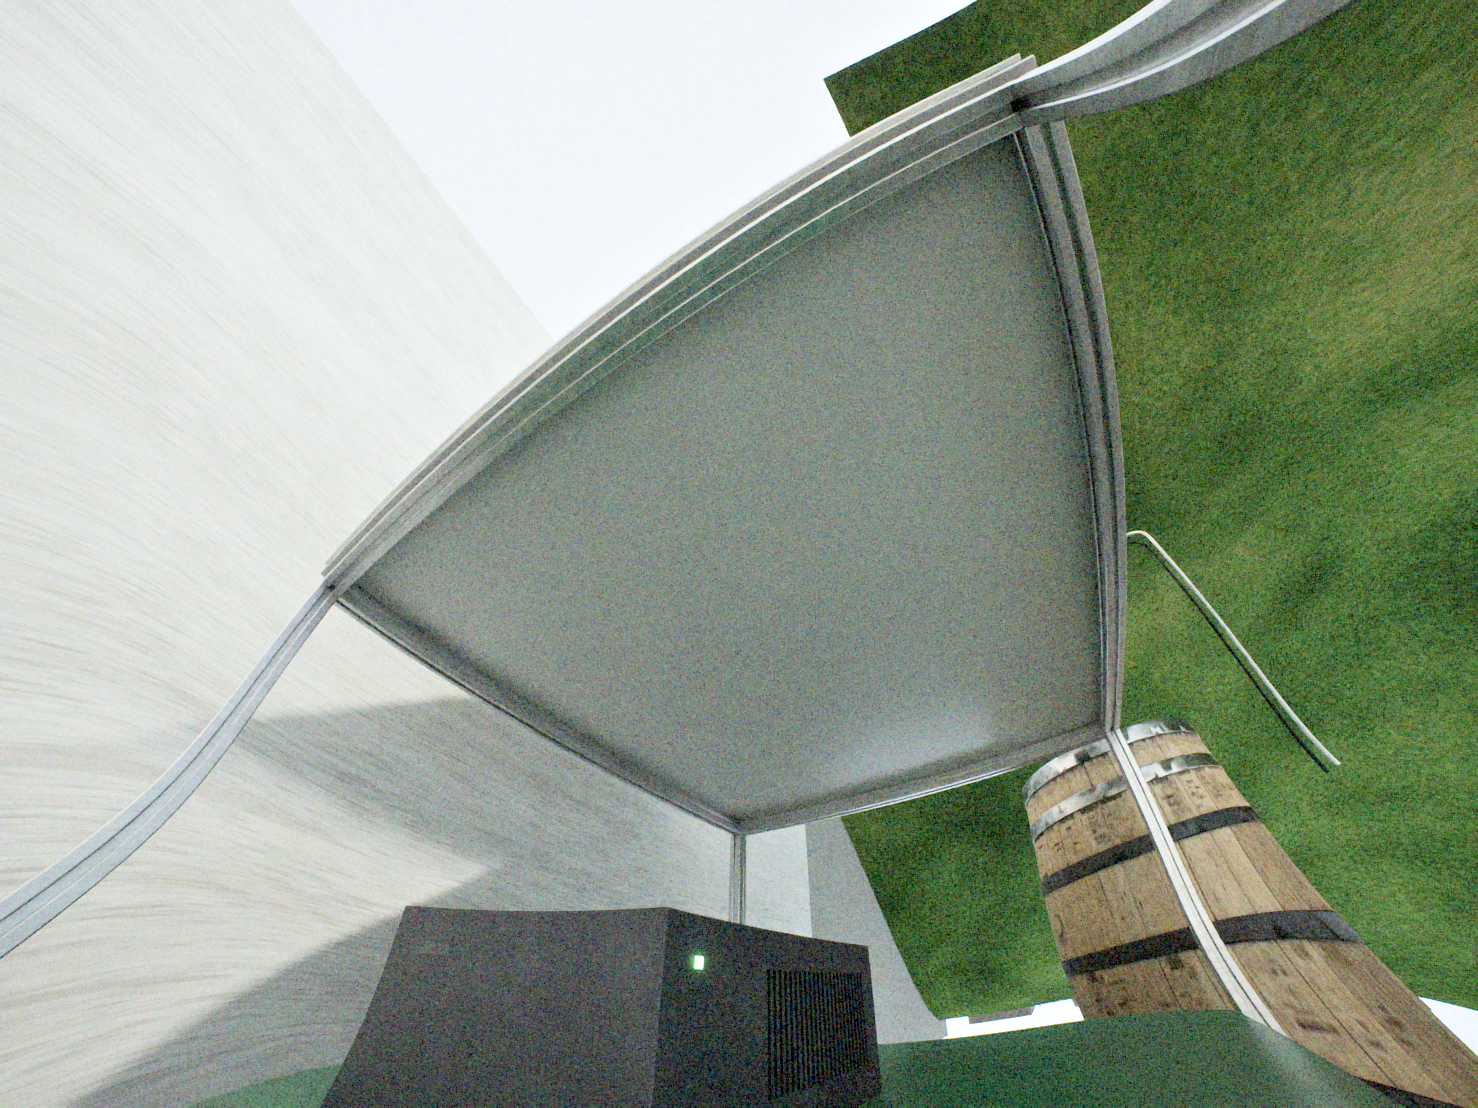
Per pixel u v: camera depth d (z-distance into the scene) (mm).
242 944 553
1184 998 696
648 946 274
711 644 771
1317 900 739
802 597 697
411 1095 265
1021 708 936
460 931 361
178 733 581
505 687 866
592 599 699
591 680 844
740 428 517
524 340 1972
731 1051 266
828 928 2647
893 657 800
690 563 651
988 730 995
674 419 509
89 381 619
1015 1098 314
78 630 531
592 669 820
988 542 628
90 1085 457
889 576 670
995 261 396
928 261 400
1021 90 267
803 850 2537
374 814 825
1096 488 533
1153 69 173
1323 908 729
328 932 648
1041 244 380
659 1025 234
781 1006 332
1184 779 967
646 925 286
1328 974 649
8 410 555
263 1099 325
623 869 1373
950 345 452
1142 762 1049
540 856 1141
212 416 765
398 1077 280
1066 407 492
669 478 559
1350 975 652
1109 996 806
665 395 490
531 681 850
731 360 466
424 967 349
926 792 1147
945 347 454
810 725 954
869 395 491
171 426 694
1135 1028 513
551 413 463
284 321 965
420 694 1036
